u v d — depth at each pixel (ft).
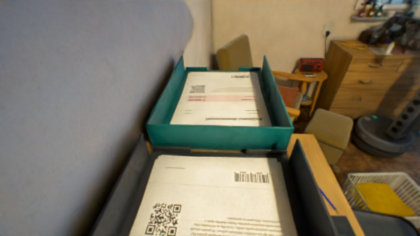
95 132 0.760
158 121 1.222
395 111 6.480
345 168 5.680
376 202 4.565
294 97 5.910
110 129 0.859
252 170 0.996
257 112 1.388
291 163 0.992
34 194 0.519
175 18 1.917
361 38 6.215
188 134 1.070
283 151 1.053
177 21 1.997
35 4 0.513
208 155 1.094
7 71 0.450
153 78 1.360
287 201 0.861
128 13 0.999
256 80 1.767
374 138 5.661
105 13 0.810
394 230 2.890
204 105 1.479
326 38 6.448
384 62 5.449
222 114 1.383
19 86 0.477
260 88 1.660
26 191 0.498
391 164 5.739
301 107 8.121
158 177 0.981
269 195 0.886
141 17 1.152
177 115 1.390
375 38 5.554
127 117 1.007
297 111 4.870
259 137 1.043
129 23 1.011
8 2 0.450
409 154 6.009
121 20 0.934
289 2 5.944
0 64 0.436
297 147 0.914
